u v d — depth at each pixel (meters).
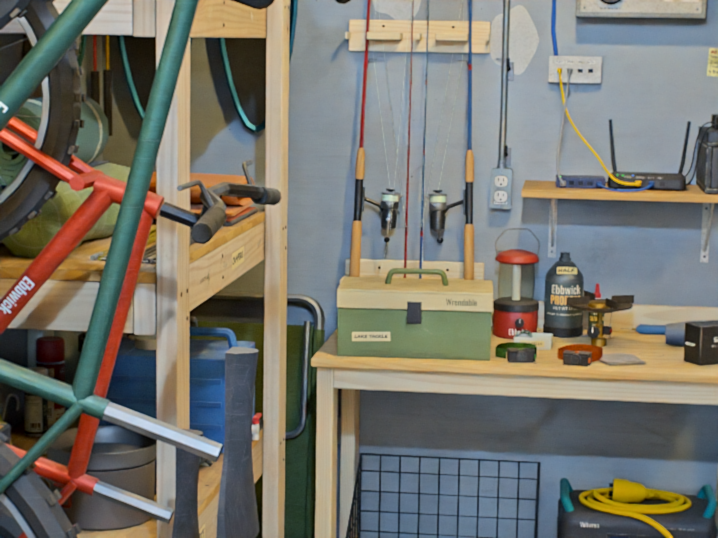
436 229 4.236
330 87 4.312
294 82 4.323
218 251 3.254
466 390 3.843
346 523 4.362
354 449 4.335
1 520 2.579
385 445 4.422
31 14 2.465
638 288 4.278
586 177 4.062
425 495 4.426
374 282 3.969
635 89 4.211
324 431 3.901
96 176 2.521
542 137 4.258
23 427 3.766
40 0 2.463
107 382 2.542
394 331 3.864
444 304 3.844
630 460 4.341
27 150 2.457
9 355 3.731
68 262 2.866
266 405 3.787
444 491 4.418
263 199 2.637
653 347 4.059
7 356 3.718
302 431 4.323
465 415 4.383
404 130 4.302
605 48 4.207
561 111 4.242
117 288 2.080
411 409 4.400
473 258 4.230
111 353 2.528
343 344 3.878
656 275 4.267
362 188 4.262
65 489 2.556
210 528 3.267
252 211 3.657
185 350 2.835
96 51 4.228
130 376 3.566
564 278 4.151
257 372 4.346
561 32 4.216
